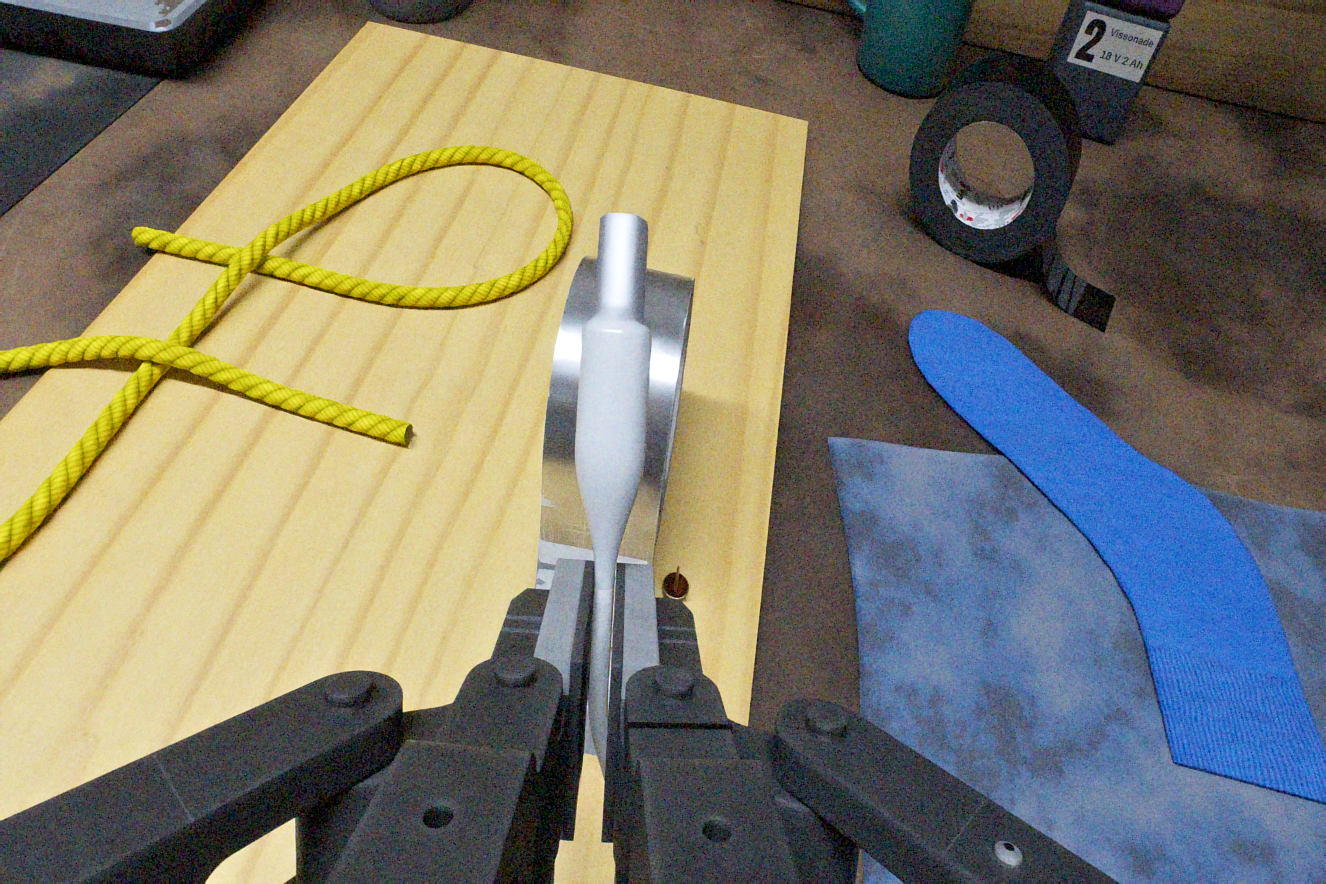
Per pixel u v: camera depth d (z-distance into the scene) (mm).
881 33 554
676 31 594
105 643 267
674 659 111
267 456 320
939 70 560
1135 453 375
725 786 67
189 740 74
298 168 437
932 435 373
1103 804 274
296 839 81
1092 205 513
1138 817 272
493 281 385
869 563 323
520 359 368
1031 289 450
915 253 458
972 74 418
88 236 390
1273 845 272
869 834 76
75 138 435
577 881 240
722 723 86
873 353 402
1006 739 284
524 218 432
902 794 77
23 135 432
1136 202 522
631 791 76
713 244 436
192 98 471
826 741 85
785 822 83
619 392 120
